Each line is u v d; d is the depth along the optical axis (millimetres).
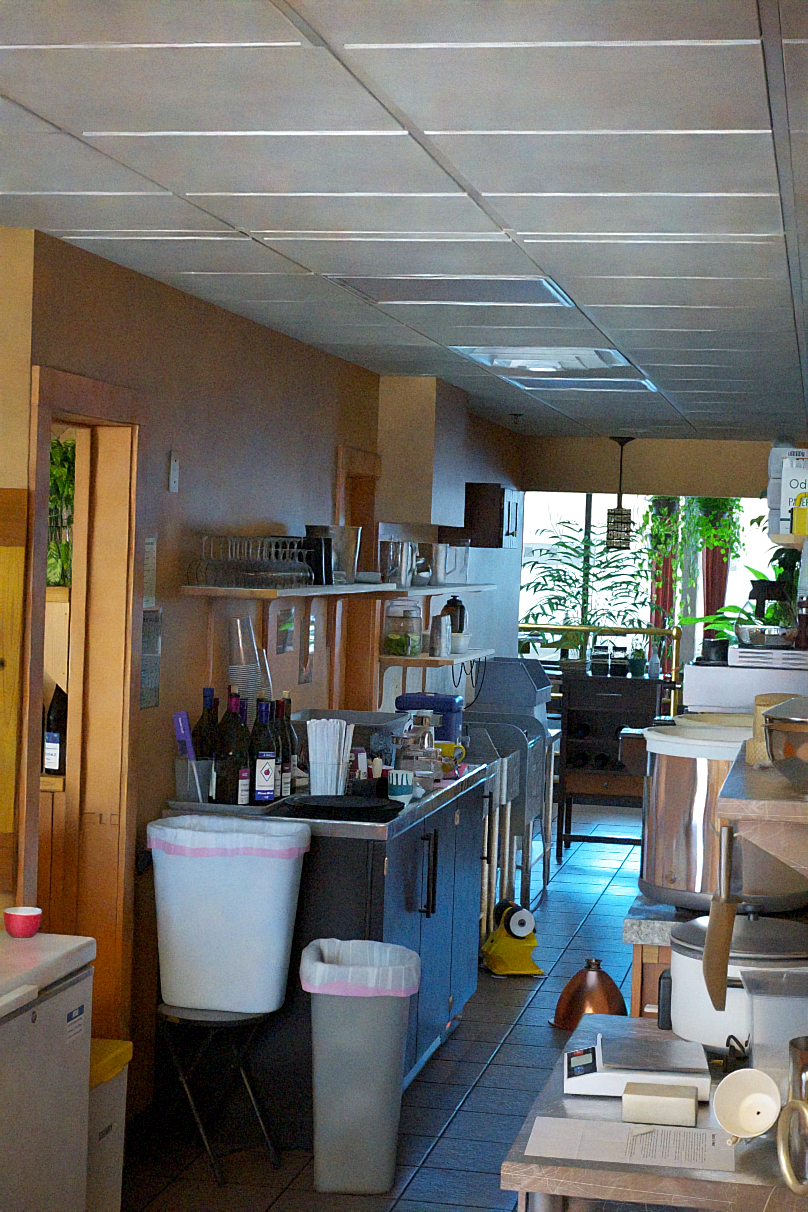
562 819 11860
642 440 12606
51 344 5000
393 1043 5527
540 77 3115
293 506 7336
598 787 11838
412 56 3011
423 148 3718
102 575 5623
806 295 5554
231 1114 5961
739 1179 2927
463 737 8514
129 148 3801
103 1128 4705
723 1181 2915
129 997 5725
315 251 5057
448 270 5315
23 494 4837
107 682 5628
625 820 13605
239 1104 5955
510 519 10240
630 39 2869
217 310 6334
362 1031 5516
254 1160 5836
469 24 2819
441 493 8827
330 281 5665
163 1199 5462
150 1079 5999
